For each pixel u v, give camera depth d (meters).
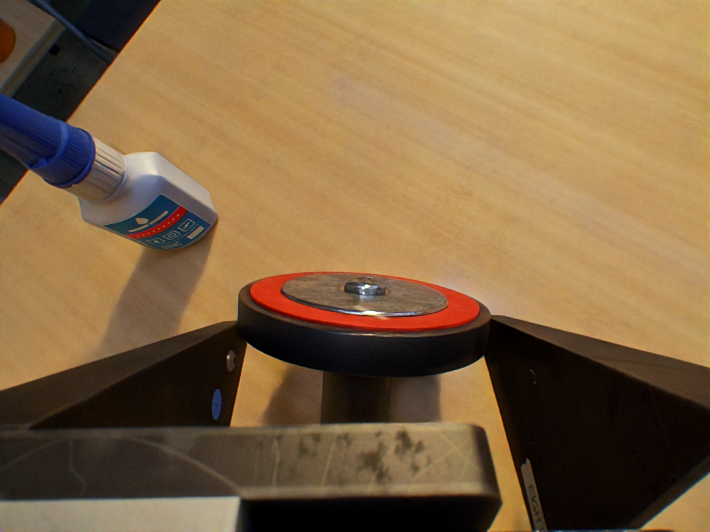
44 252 0.222
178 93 0.228
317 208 0.197
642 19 0.187
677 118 0.175
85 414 0.061
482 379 0.167
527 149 0.184
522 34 0.197
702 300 0.158
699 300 0.158
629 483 0.067
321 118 0.208
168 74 0.233
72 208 0.225
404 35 0.209
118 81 0.239
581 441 0.082
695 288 0.159
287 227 0.198
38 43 0.609
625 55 0.185
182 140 0.221
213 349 0.116
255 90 0.219
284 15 0.226
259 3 0.232
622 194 0.172
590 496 0.079
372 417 0.138
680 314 0.158
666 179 0.170
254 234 0.200
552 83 0.189
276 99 0.215
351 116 0.205
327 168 0.201
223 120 0.219
